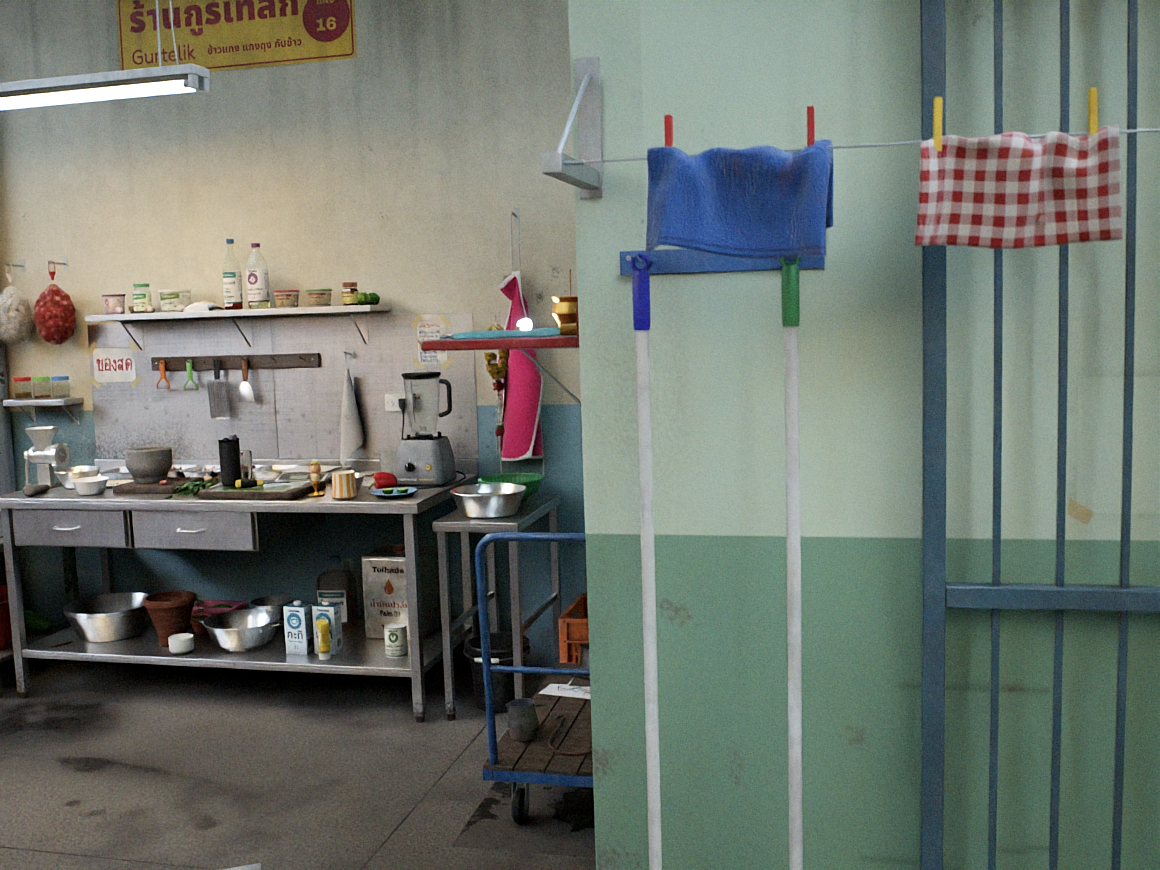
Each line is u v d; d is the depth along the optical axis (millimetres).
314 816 3496
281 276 4928
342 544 5004
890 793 1962
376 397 4887
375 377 4878
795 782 1889
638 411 1889
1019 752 1905
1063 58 1724
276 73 4830
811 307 1902
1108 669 1857
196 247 5005
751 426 1946
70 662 5150
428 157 4719
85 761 3979
